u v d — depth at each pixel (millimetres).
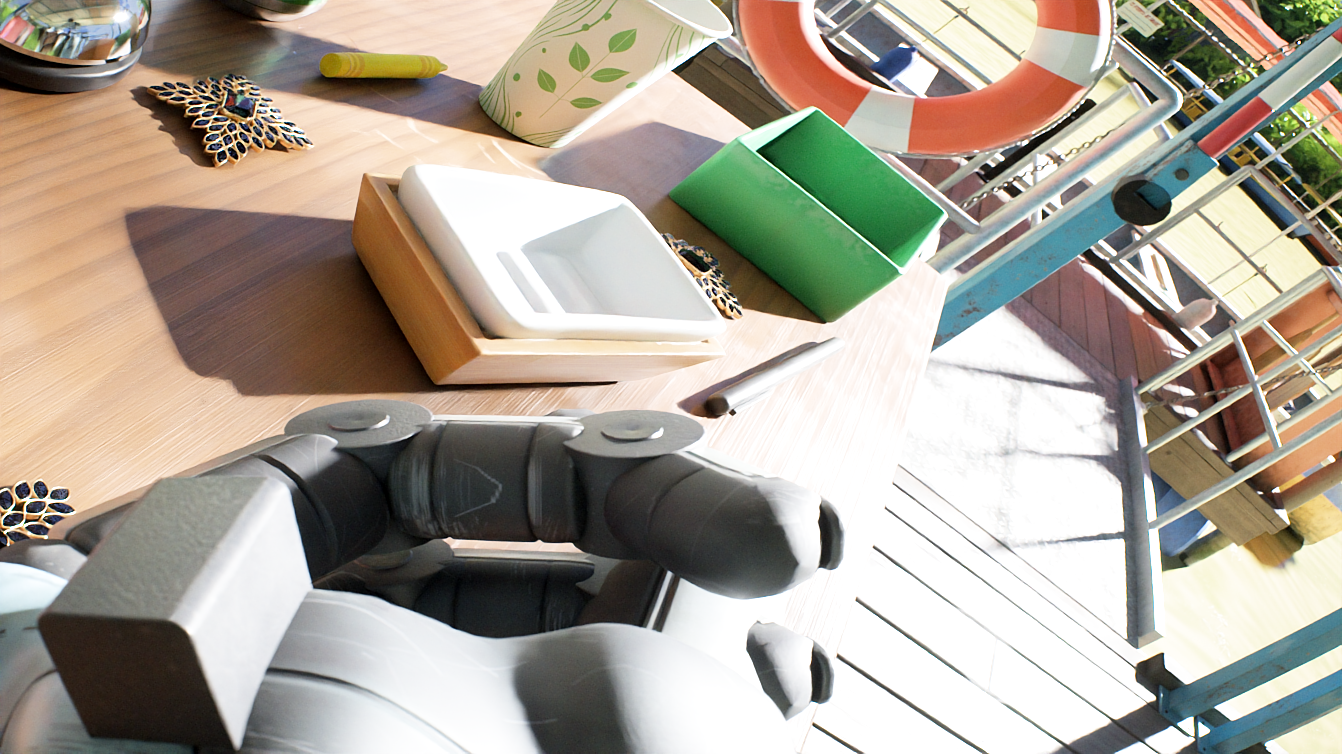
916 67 6106
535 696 117
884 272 606
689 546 157
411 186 388
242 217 395
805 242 612
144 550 95
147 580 90
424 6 623
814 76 1885
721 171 608
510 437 177
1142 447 3508
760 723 126
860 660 1885
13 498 252
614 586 181
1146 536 3014
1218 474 4111
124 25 371
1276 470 4221
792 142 756
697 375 509
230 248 379
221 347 345
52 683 97
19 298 304
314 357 369
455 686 112
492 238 437
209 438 317
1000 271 2016
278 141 441
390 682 104
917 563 2227
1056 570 2593
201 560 93
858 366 620
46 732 91
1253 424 4486
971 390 3045
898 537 2254
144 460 296
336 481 168
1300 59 1653
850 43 5178
